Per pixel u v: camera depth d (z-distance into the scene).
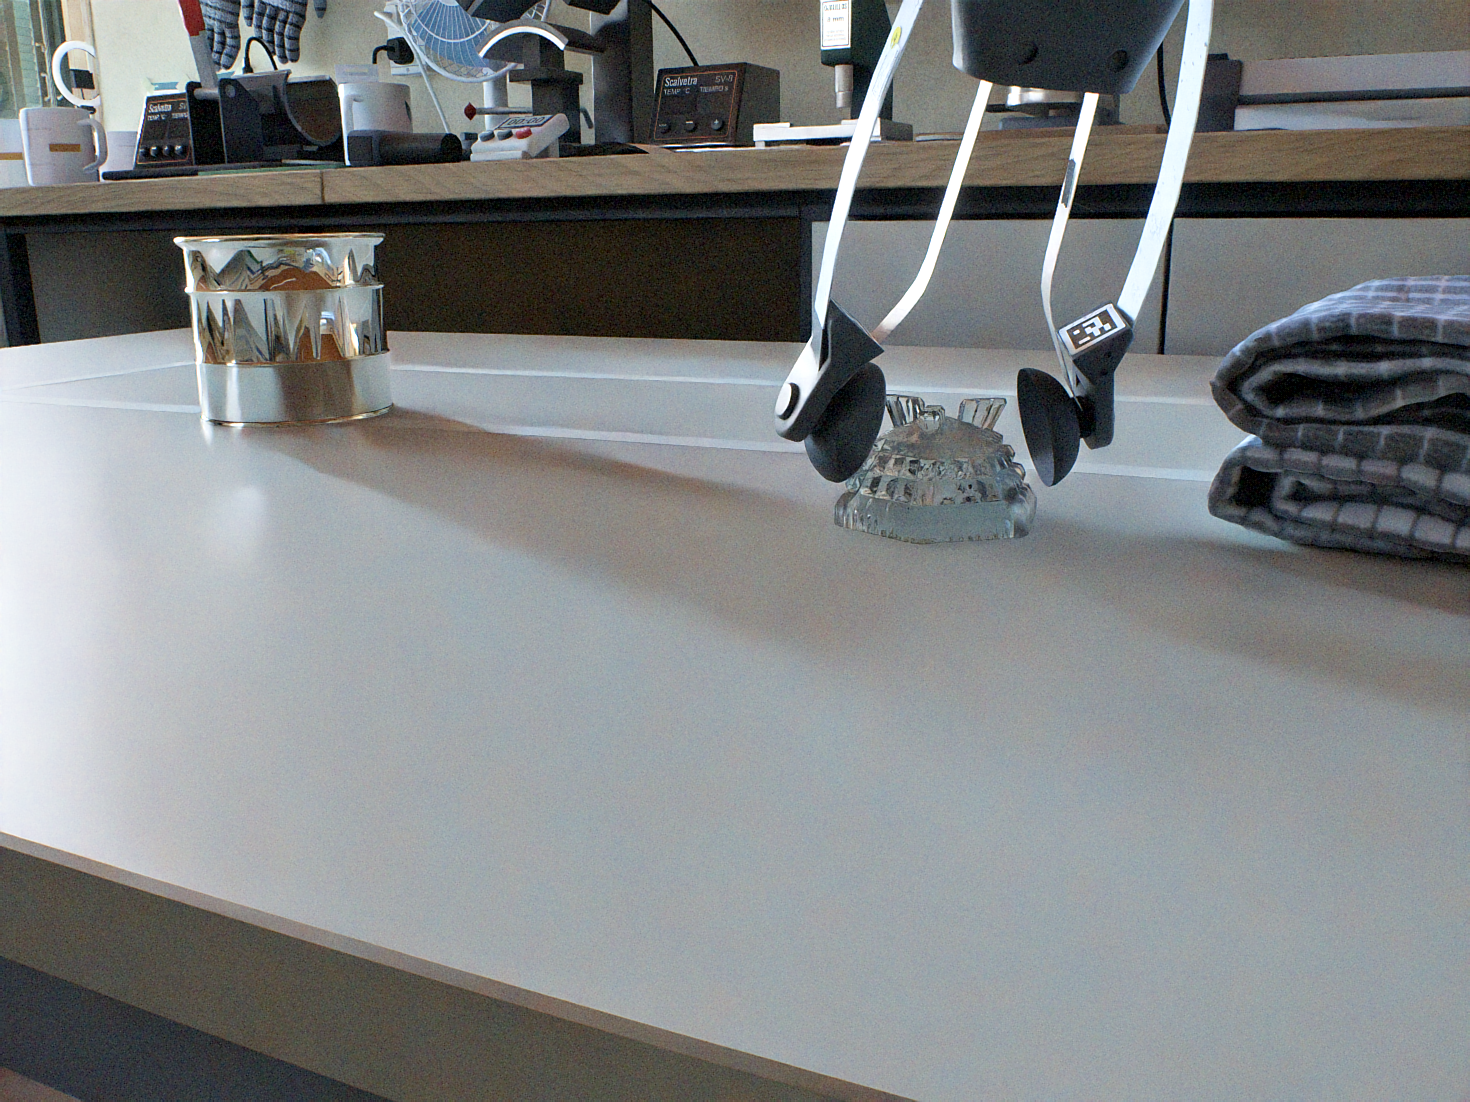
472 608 0.315
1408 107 0.986
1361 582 0.326
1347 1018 0.148
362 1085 0.174
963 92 1.583
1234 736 0.231
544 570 0.348
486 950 0.166
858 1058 0.143
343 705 0.252
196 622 0.306
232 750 0.231
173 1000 0.188
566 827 0.200
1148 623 0.296
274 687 0.262
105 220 1.493
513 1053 0.159
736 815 0.203
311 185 1.289
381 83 1.401
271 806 0.208
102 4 2.247
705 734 0.235
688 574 0.342
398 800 0.210
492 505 0.430
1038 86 0.309
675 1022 0.150
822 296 0.358
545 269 1.940
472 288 2.014
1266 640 0.282
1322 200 0.895
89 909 0.192
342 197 1.274
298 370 0.601
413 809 0.206
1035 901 0.176
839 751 0.227
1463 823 0.196
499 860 0.190
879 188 1.015
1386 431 0.339
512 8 1.429
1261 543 0.366
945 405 0.644
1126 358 0.849
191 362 0.909
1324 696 0.249
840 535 0.382
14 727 0.242
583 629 0.297
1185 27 1.448
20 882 0.198
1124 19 0.296
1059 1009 0.152
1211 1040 0.145
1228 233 0.911
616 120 1.553
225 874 0.186
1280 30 1.403
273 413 0.603
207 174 1.406
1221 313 0.927
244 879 0.185
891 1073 0.141
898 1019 0.150
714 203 1.118
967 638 0.287
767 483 0.459
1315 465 0.349
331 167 1.325
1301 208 0.902
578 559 0.359
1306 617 0.298
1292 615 0.300
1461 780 0.211
